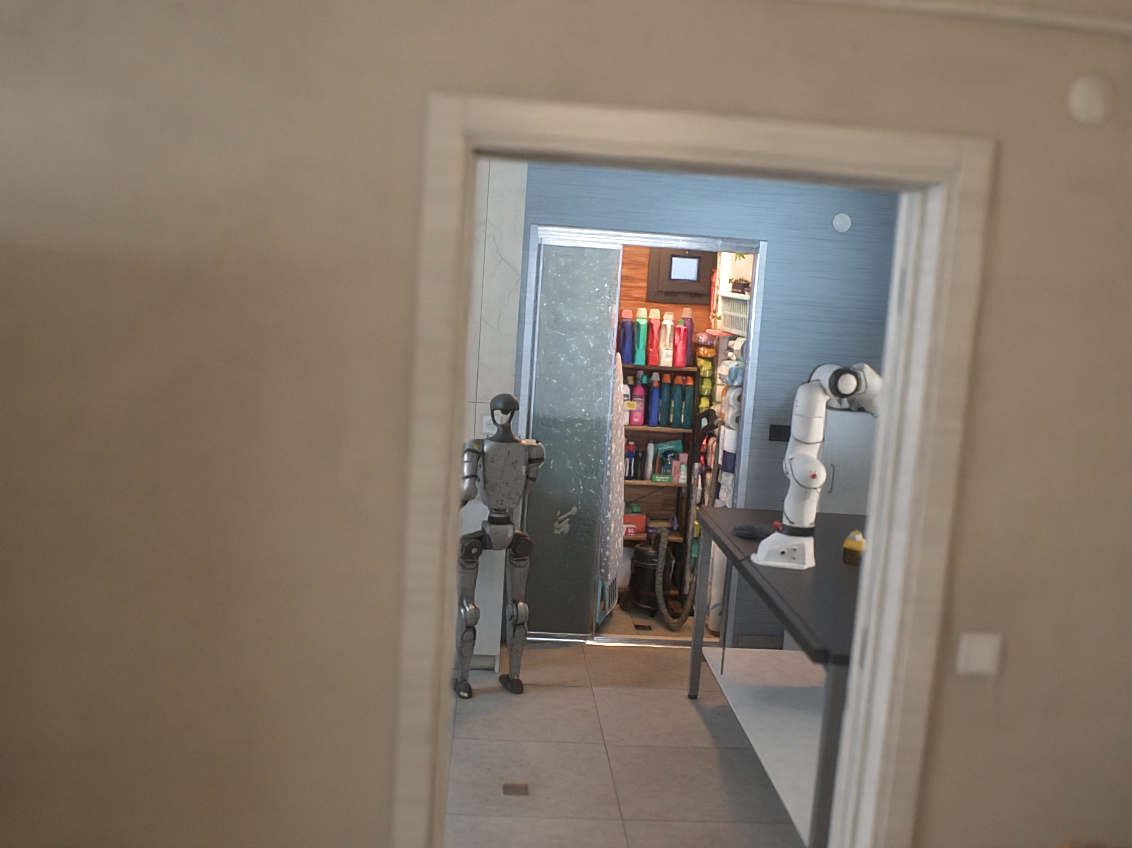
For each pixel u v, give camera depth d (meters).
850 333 5.183
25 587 1.939
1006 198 1.965
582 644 5.288
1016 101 1.942
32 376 1.889
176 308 1.891
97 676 1.970
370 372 1.929
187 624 1.968
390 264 1.906
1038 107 1.946
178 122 1.848
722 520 4.315
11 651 1.953
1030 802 2.134
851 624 2.988
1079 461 2.043
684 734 4.263
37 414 1.899
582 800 3.644
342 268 1.901
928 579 2.041
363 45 1.852
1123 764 2.138
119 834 2.014
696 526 6.048
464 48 1.864
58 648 1.958
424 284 1.902
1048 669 2.098
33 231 1.856
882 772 2.100
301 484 1.948
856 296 5.161
